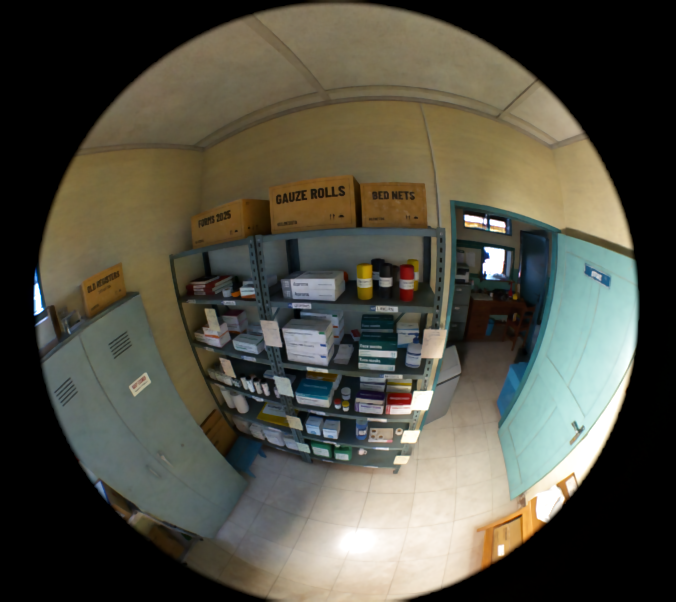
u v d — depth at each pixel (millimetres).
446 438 1672
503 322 3494
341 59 416
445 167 945
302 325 1152
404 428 1431
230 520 792
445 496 1008
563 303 795
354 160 1072
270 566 370
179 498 498
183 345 1362
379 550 600
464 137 807
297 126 1040
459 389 2318
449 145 872
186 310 1407
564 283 773
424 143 918
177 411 811
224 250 1504
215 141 1150
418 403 1044
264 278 1019
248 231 1060
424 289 1094
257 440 1709
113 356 459
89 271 458
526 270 2878
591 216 321
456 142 845
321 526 912
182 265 1335
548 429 639
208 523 566
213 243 1091
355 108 911
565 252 708
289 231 964
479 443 1450
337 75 582
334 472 1505
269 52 277
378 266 1063
